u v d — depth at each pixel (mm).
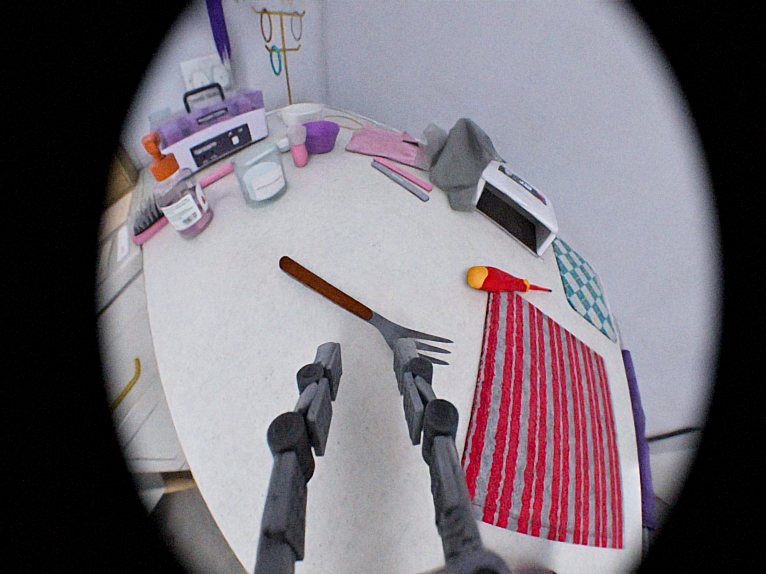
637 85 175
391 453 114
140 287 133
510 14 254
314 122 325
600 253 408
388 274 196
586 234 415
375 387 136
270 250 177
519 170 455
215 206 193
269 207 213
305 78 540
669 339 325
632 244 330
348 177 286
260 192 195
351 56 505
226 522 61
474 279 188
